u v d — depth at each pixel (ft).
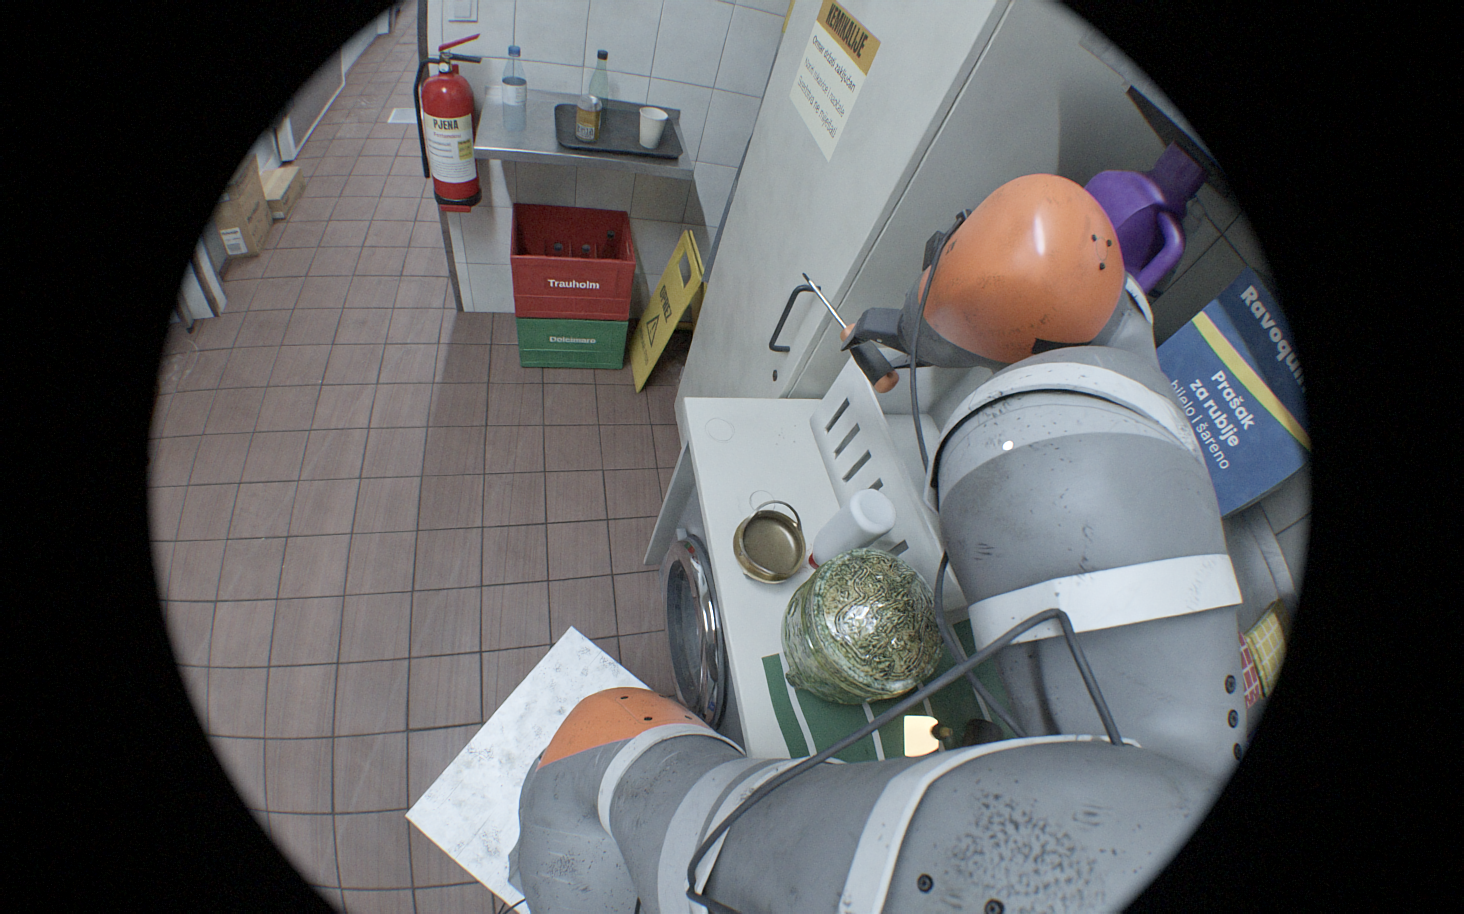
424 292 6.738
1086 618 0.617
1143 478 0.632
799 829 0.583
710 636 3.296
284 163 7.366
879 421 2.648
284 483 4.974
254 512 4.732
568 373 6.696
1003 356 1.189
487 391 6.232
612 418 6.526
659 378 7.071
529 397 6.349
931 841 0.418
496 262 6.195
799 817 0.606
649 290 7.113
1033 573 0.686
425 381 6.059
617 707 1.429
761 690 2.417
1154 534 0.612
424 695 4.434
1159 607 0.584
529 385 6.438
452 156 4.434
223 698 3.829
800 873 0.523
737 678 2.421
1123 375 0.727
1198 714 0.571
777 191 3.336
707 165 5.650
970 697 2.680
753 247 3.782
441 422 5.848
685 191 5.892
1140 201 1.594
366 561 4.861
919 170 2.124
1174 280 2.284
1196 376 1.601
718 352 4.690
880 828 0.460
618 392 6.762
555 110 4.456
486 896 3.780
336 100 8.634
